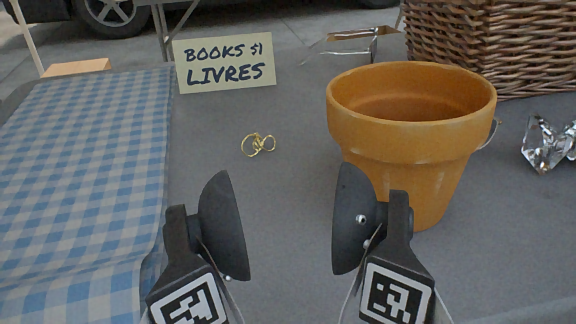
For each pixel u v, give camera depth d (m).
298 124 0.605
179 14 4.908
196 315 0.119
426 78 0.418
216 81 0.734
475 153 0.508
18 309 0.300
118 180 0.491
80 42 4.061
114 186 0.481
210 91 0.738
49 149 0.573
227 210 0.132
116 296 0.304
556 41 0.585
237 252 0.131
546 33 0.567
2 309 0.302
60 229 0.421
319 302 0.333
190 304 0.117
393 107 0.435
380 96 0.432
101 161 0.533
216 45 0.721
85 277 0.320
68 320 0.295
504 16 0.545
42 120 0.659
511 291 0.331
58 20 3.923
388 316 0.120
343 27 3.942
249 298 0.341
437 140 0.311
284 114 0.637
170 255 0.122
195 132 0.604
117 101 0.704
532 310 0.317
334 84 0.388
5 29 4.752
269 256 0.380
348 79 0.409
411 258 0.115
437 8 0.636
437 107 0.417
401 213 0.132
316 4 4.914
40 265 0.377
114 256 0.374
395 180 0.348
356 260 0.137
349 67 0.799
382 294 0.119
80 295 0.305
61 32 4.470
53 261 0.380
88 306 0.300
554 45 0.587
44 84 0.803
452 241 0.382
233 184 0.483
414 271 0.111
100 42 4.017
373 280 0.119
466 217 0.409
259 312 0.328
